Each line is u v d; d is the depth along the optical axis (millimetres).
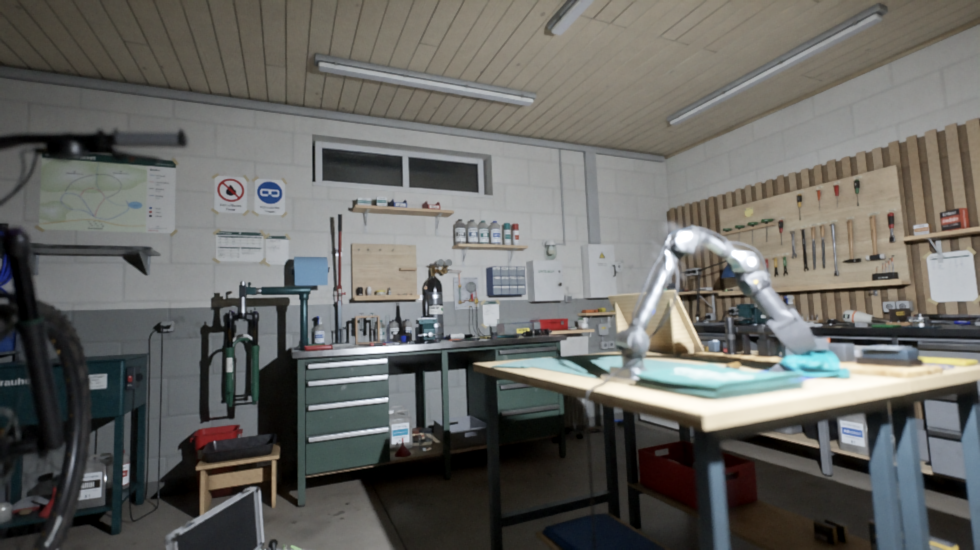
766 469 3006
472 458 3471
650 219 4775
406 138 3800
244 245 3248
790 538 1682
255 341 2870
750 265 1436
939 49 2865
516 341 3275
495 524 1967
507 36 2700
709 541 959
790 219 3619
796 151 3669
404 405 3594
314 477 3180
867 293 3186
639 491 2280
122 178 3003
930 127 2906
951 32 2801
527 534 2244
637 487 2233
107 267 2929
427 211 3634
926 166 2894
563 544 1865
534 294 4002
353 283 3485
